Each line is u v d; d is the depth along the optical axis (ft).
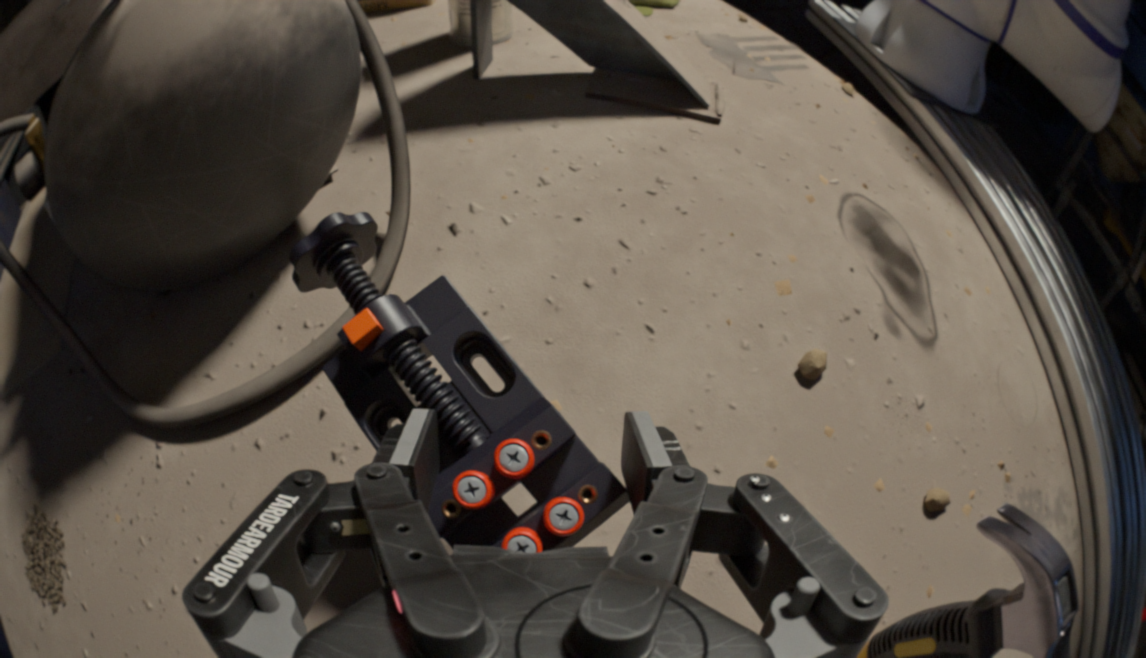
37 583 0.510
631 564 0.294
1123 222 3.938
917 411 0.905
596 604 0.251
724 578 0.743
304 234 1.096
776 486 0.398
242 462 0.805
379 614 0.262
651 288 1.042
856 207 1.225
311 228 1.106
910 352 0.984
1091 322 0.913
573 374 0.935
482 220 1.124
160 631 0.587
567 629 0.260
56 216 0.525
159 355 0.908
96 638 0.517
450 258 1.065
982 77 1.314
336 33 0.765
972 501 0.786
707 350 0.970
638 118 1.355
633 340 0.976
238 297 0.998
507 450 0.494
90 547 0.638
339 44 0.787
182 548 0.695
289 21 0.655
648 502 0.386
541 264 1.063
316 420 0.862
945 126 1.344
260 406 0.868
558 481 0.574
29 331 0.900
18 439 0.716
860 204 1.233
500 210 1.141
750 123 1.387
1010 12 0.895
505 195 1.165
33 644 0.392
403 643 0.242
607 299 1.023
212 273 0.912
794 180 1.258
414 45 1.590
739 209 1.179
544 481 0.574
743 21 1.845
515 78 1.452
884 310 1.042
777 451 0.863
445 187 1.178
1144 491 0.557
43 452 0.723
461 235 1.099
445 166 1.219
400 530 0.322
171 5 0.469
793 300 1.043
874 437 0.876
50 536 0.607
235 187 0.764
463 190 1.174
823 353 0.934
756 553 0.404
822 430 0.885
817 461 0.852
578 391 0.917
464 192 1.170
